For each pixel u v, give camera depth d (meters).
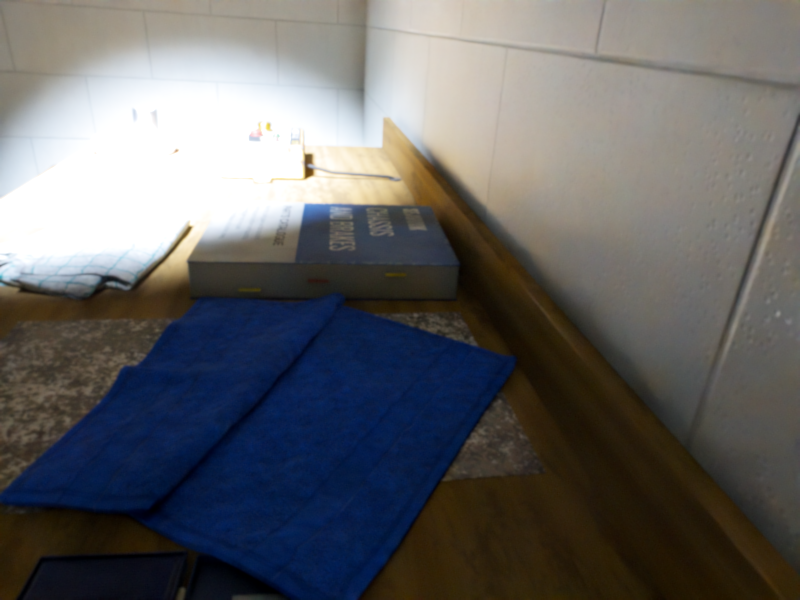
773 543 0.269
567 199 0.471
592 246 0.431
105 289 0.591
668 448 0.307
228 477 0.356
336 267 0.586
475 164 0.721
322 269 0.586
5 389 0.429
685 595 0.286
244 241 0.624
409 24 1.144
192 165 1.072
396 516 0.337
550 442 0.413
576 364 0.396
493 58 0.647
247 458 0.372
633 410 0.336
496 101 0.639
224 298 0.580
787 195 0.258
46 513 0.329
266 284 0.586
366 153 1.283
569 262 0.469
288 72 1.937
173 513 0.329
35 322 0.521
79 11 1.766
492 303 0.571
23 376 0.446
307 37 1.900
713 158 0.303
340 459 0.377
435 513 0.346
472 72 0.727
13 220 0.751
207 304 0.566
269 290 0.589
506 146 0.610
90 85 1.858
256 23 1.858
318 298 0.575
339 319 0.553
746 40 0.280
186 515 0.328
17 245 0.648
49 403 0.418
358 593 0.285
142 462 0.349
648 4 0.358
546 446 0.409
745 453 0.285
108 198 0.733
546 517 0.349
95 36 1.801
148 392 0.424
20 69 1.808
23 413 0.406
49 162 1.938
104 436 0.374
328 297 0.566
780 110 0.261
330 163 1.172
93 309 0.551
